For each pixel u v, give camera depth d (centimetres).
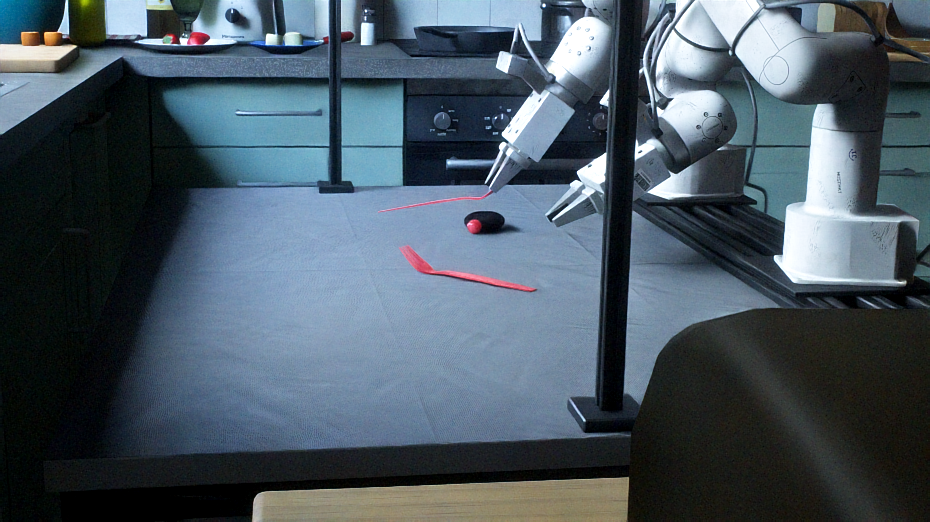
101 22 269.1
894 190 279.6
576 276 165.0
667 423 10.8
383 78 258.2
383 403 116.4
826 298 144.3
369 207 208.0
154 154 255.1
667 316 147.1
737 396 9.9
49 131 166.5
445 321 143.2
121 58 245.4
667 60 169.5
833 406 9.2
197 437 107.3
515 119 182.5
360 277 162.2
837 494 7.9
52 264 190.4
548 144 176.9
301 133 258.3
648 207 201.2
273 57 250.3
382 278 161.9
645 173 164.3
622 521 42.8
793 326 11.1
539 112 175.7
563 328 141.4
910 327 11.1
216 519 205.0
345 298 152.0
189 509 105.7
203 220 195.2
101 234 243.7
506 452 108.1
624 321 110.4
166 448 104.7
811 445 8.7
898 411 9.0
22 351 167.3
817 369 9.9
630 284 161.4
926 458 8.1
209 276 161.2
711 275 166.9
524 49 279.8
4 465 155.4
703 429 9.9
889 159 277.8
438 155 263.4
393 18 312.1
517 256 175.5
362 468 106.3
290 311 146.0
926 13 331.3
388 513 43.0
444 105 261.2
